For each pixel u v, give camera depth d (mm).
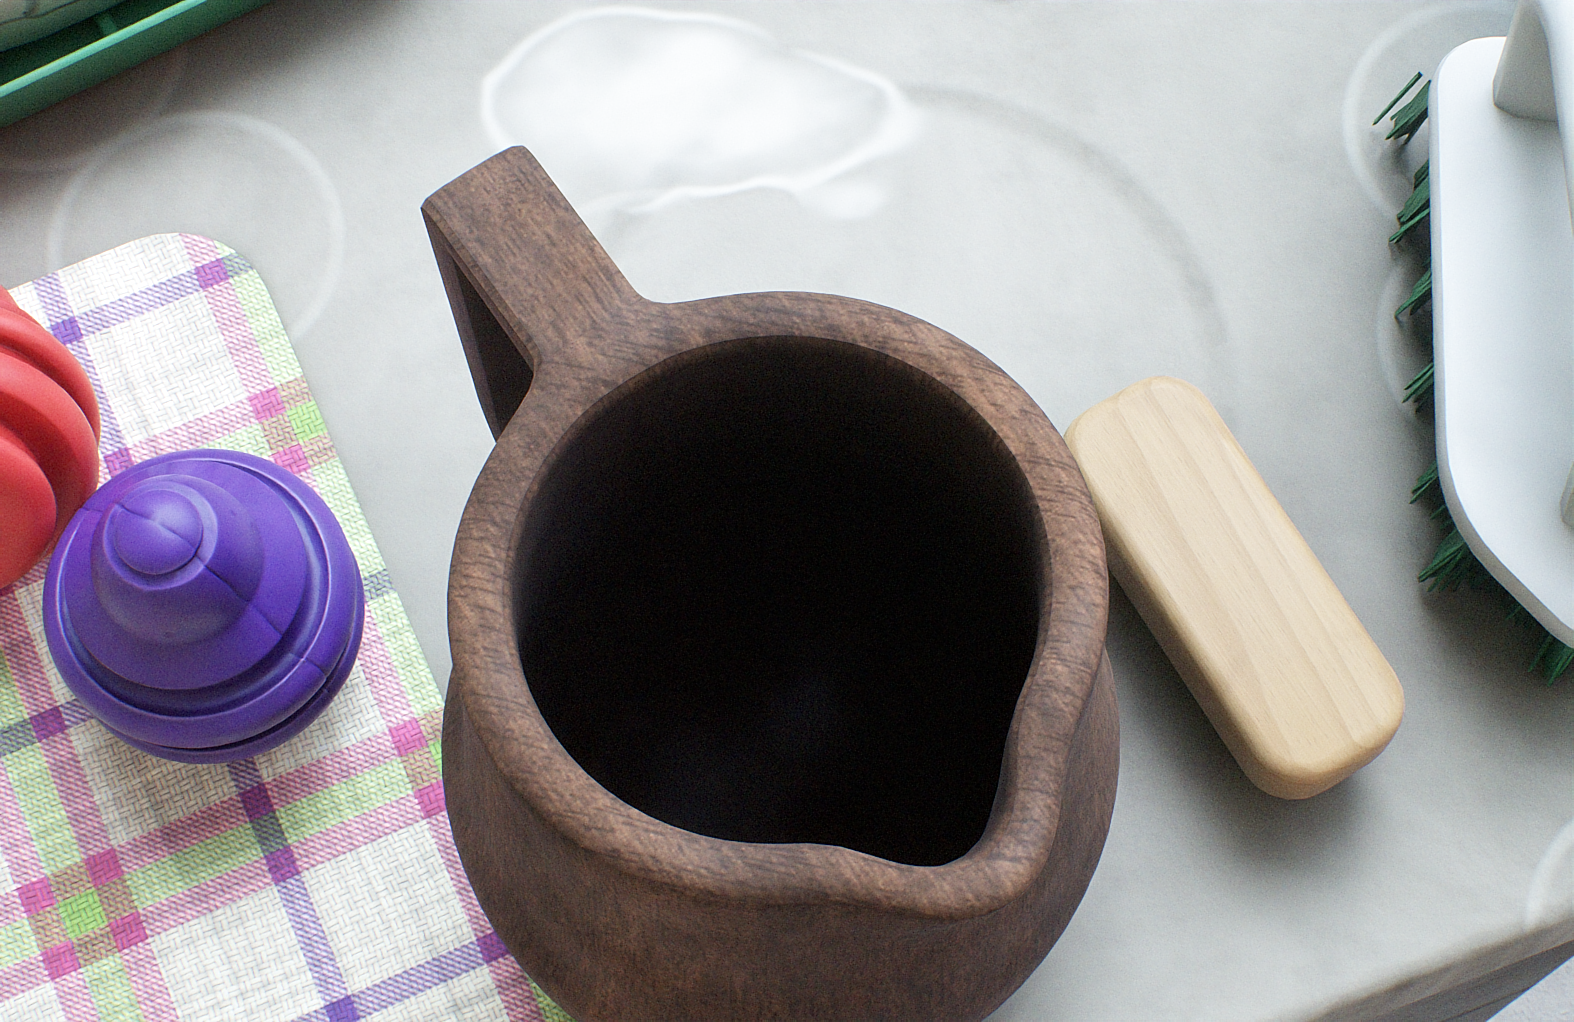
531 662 602
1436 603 674
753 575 646
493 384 584
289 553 618
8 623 667
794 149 708
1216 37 719
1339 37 719
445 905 648
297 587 617
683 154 707
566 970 555
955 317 695
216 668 610
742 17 719
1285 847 656
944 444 529
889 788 649
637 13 718
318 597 628
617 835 475
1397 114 706
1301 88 714
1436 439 655
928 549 616
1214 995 646
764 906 473
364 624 668
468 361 584
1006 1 721
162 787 656
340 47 715
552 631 609
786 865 472
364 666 665
